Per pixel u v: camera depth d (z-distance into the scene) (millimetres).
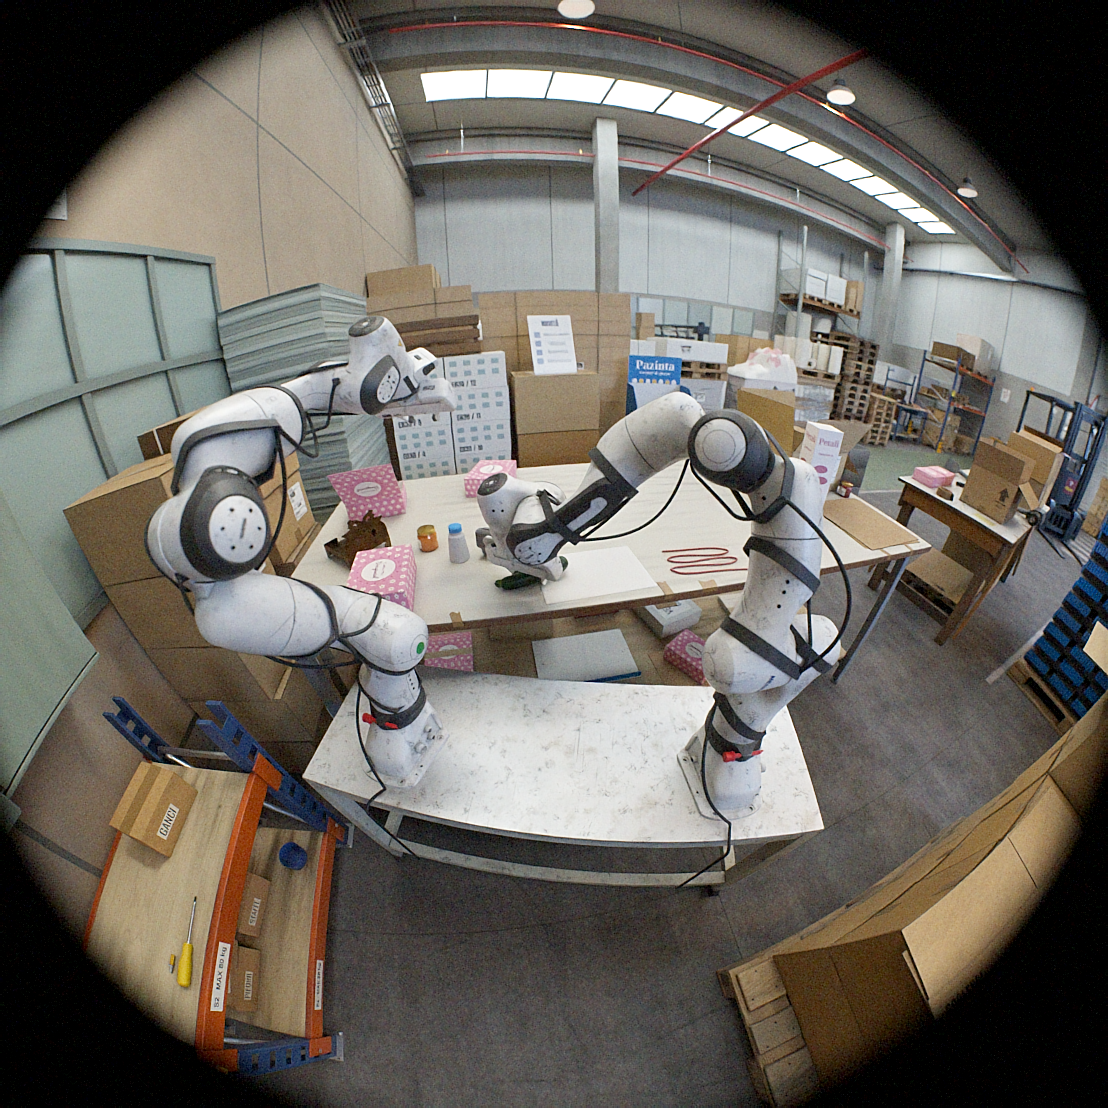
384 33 1681
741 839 555
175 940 340
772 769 664
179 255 862
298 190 1702
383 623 553
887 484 4024
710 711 664
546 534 663
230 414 335
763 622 476
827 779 1190
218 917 421
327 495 1811
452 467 2616
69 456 583
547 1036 583
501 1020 625
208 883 476
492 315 2465
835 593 2200
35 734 300
